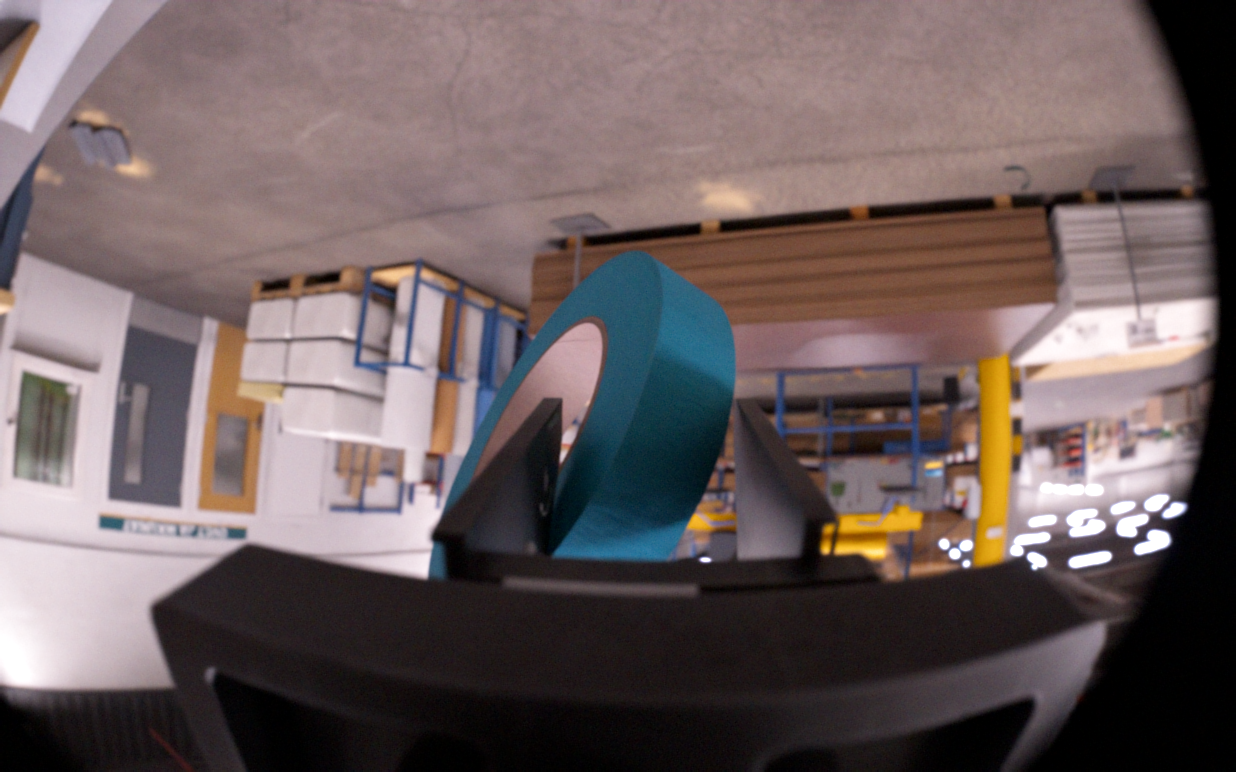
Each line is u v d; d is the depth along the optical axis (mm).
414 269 3449
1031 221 1834
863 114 1660
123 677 4523
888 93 1528
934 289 2015
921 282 2050
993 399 2901
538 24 1472
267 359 3862
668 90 1710
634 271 176
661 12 1381
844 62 1441
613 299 179
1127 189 1602
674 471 126
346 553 8052
